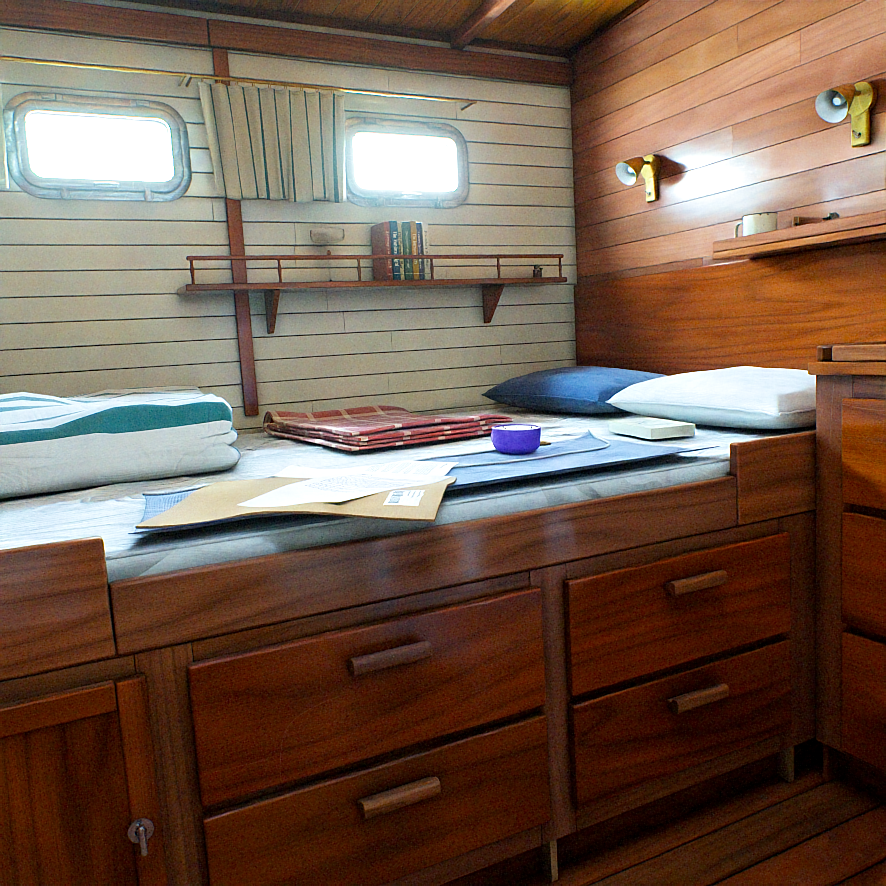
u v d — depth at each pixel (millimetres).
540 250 2903
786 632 1594
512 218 2839
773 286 2172
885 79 1854
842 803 1583
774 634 1549
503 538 1270
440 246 2723
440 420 1942
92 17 2171
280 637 1122
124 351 2301
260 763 1102
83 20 2162
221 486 1366
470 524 1241
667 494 1417
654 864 1435
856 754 1543
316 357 2559
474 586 1258
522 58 2776
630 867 1440
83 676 1009
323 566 1137
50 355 2216
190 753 1078
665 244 2552
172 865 1080
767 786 1657
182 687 1066
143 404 1598
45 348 2211
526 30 2686
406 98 2622
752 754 1579
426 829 1232
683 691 1452
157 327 2335
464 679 1240
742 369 1933
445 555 1225
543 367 2952
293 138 2381
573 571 1343
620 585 1365
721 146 2307
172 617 1049
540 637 1298
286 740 1117
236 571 1082
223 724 1075
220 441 1626
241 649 1098
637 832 1528
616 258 2773
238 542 1111
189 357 2383
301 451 1926
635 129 2619
